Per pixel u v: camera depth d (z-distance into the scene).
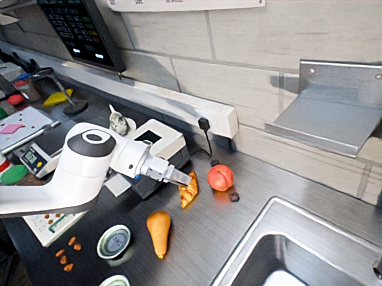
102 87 1.324
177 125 1.119
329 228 0.625
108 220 0.807
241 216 0.701
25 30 1.787
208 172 0.778
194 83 0.834
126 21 0.887
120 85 1.144
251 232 0.657
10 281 1.786
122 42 0.994
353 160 0.606
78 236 0.791
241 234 0.663
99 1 0.926
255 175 0.799
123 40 0.980
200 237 0.684
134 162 0.573
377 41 0.435
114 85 1.193
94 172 0.501
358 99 0.498
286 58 0.553
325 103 0.534
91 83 1.403
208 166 0.879
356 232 0.610
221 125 0.786
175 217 0.751
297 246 0.623
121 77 1.172
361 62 0.467
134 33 0.898
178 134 0.837
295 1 0.476
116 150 0.569
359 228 0.615
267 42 0.560
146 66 0.983
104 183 0.945
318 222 0.641
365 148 0.566
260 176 0.791
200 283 0.600
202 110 0.807
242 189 0.769
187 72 0.823
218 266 0.618
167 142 0.818
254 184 0.773
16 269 1.843
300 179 0.750
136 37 0.905
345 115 0.493
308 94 0.559
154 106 1.037
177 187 0.839
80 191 0.505
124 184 0.833
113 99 1.486
